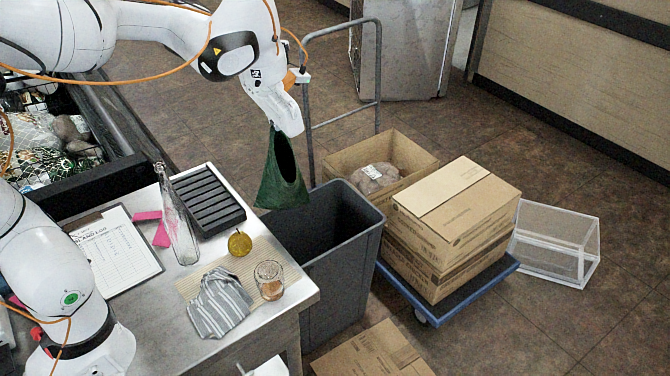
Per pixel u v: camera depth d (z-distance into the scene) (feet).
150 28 2.594
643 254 7.664
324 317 5.958
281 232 5.808
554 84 9.956
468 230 5.523
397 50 10.191
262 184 3.764
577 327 6.659
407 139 7.510
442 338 6.522
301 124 3.051
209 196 4.388
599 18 8.616
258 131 10.204
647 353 6.367
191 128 10.279
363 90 10.787
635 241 7.874
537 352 6.372
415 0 9.492
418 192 5.988
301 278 3.802
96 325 2.913
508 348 6.414
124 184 4.751
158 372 3.215
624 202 8.581
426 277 5.969
